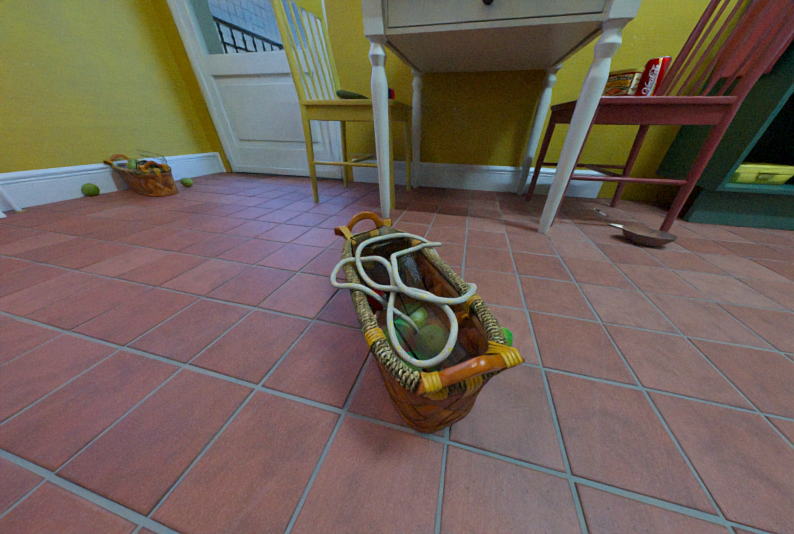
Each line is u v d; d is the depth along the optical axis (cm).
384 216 104.8
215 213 107.5
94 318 50.0
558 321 50.6
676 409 35.1
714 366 41.9
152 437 31.1
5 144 105.1
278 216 105.0
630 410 34.9
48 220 97.3
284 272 65.9
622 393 37.1
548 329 48.6
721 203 98.9
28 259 70.3
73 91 120.6
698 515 25.7
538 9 61.9
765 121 81.9
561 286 61.8
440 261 43.7
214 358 41.6
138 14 139.0
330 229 93.6
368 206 119.4
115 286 59.3
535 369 40.6
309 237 86.3
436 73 128.0
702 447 31.0
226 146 181.3
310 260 71.7
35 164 113.0
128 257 71.8
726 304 56.3
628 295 58.8
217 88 162.6
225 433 31.6
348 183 165.0
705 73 80.4
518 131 132.7
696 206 102.0
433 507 25.7
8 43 102.6
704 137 102.9
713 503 26.5
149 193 128.3
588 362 41.9
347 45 131.0
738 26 73.8
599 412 34.6
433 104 135.8
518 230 94.5
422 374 22.1
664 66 76.9
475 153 143.8
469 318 36.5
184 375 38.7
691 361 42.4
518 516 25.2
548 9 61.5
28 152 110.8
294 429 32.2
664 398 36.5
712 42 80.6
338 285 36.6
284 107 157.6
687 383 38.7
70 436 31.2
